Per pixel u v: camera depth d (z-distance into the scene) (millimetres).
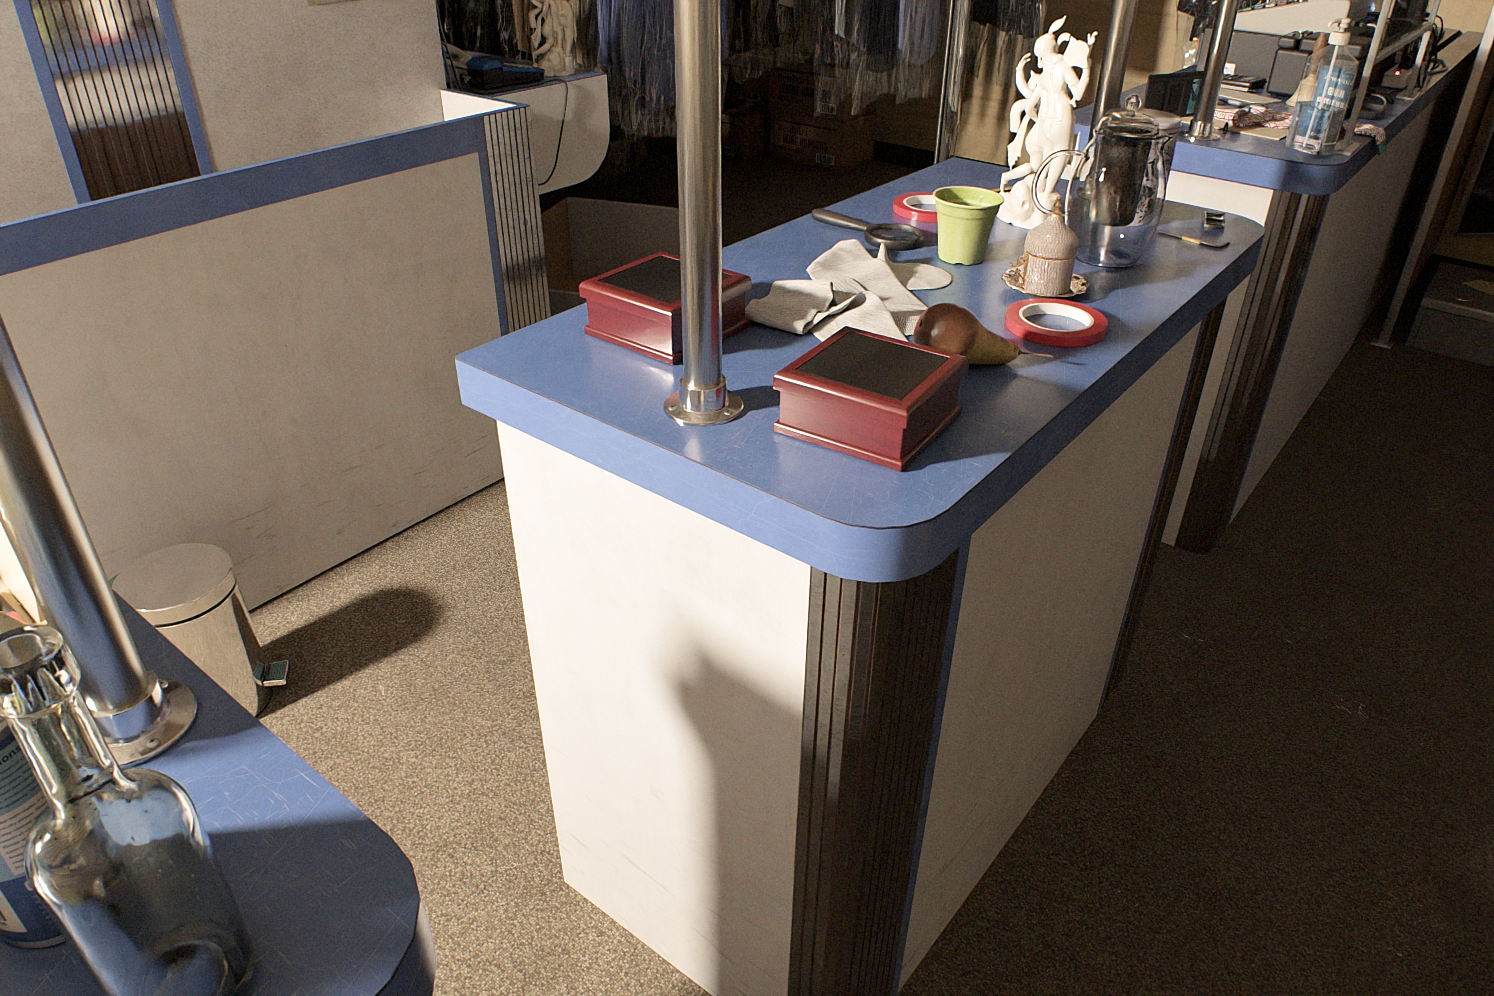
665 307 1061
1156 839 1690
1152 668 2048
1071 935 1538
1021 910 1575
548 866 1637
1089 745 1870
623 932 1538
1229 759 1841
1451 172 3268
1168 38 4223
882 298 1251
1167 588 2271
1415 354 3367
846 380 920
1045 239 1225
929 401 909
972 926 1551
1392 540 2438
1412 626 2162
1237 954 1509
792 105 5143
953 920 1560
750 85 5346
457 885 1604
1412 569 2338
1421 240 3213
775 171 5152
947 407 972
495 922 1549
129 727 613
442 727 1893
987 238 1348
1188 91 2126
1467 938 1525
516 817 1720
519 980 1468
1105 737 1887
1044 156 1462
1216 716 1934
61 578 554
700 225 890
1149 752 1856
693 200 879
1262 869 1638
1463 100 2984
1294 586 2280
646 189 4861
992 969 1490
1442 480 2678
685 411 990
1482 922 1548
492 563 2327
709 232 896
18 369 507
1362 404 3048
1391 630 2151
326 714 1916
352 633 2115
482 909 1568
